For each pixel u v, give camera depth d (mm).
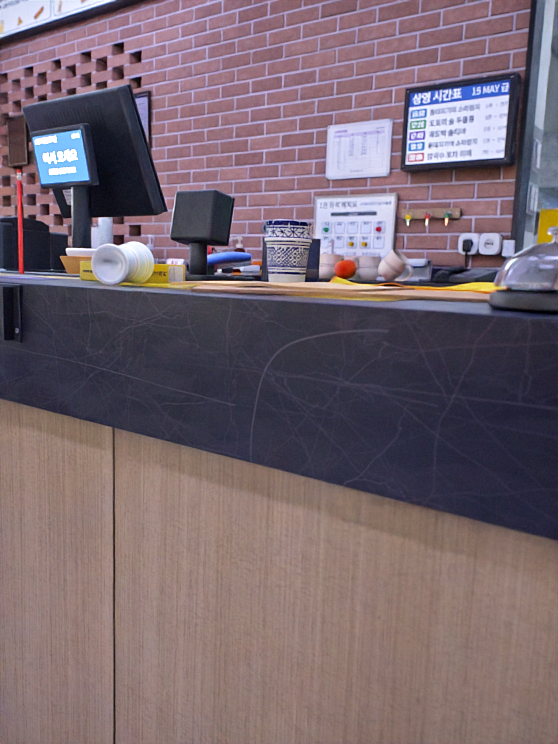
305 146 3045
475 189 2598
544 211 4311
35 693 826
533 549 435
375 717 524
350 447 489
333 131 2939
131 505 677
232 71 3248
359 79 2845
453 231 2665
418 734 502
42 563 787
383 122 2792
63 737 798
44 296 697
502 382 417
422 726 499
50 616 788
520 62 2447
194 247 1086
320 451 505
